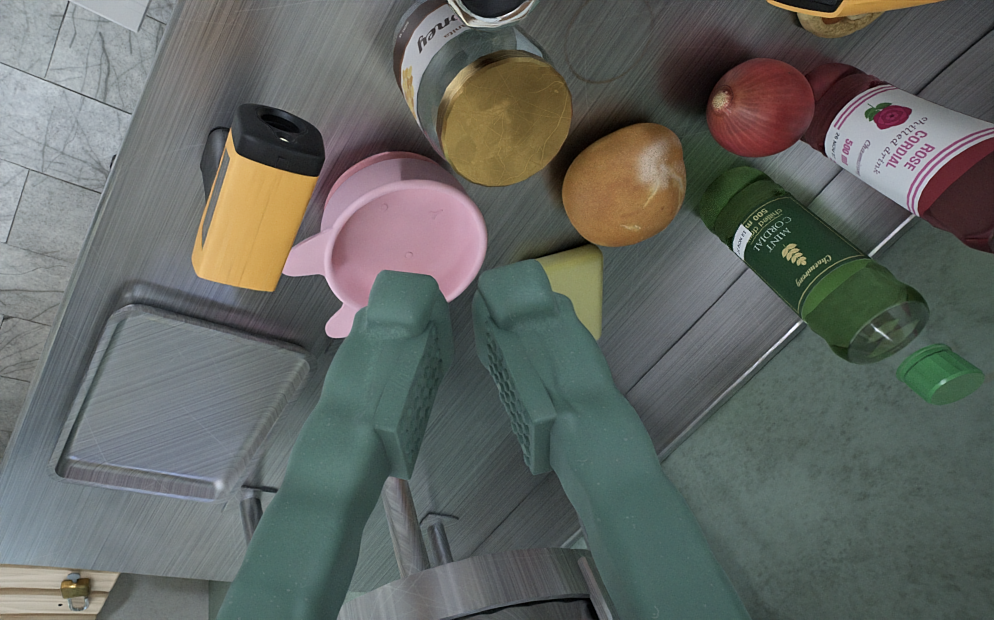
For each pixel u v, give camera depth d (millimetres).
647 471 123
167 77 410
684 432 648
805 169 582
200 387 568
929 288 518
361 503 133
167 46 399
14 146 1173
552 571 426
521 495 798
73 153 1206
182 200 462
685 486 644
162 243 479
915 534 483
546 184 526
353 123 456
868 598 495
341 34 418
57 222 1279
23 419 548
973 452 471
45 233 1287
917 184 427
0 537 628
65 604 1294
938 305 510
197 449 613
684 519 115
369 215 474
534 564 426
